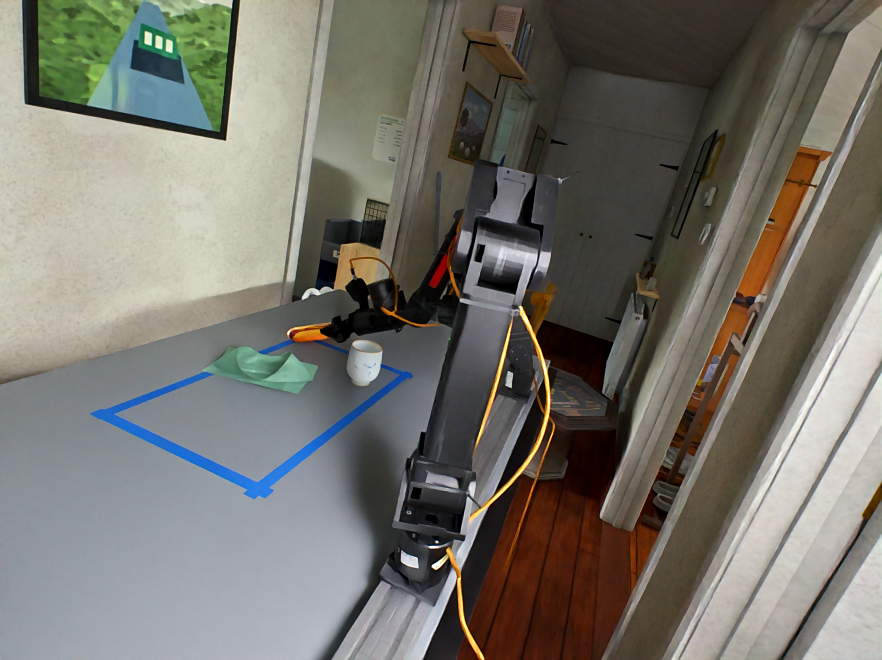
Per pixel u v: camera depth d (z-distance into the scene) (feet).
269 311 4.158
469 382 1.527
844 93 11.648
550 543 6.201
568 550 6.156
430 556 1.633
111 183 3.115
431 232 8.641
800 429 2.253
